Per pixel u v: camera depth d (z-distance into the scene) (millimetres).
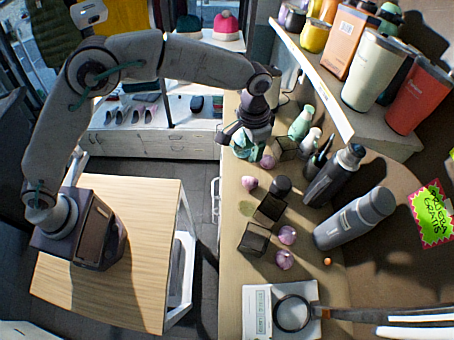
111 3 828
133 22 959
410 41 273
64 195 399
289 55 1159
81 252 380
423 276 238
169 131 1489
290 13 554
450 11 143
